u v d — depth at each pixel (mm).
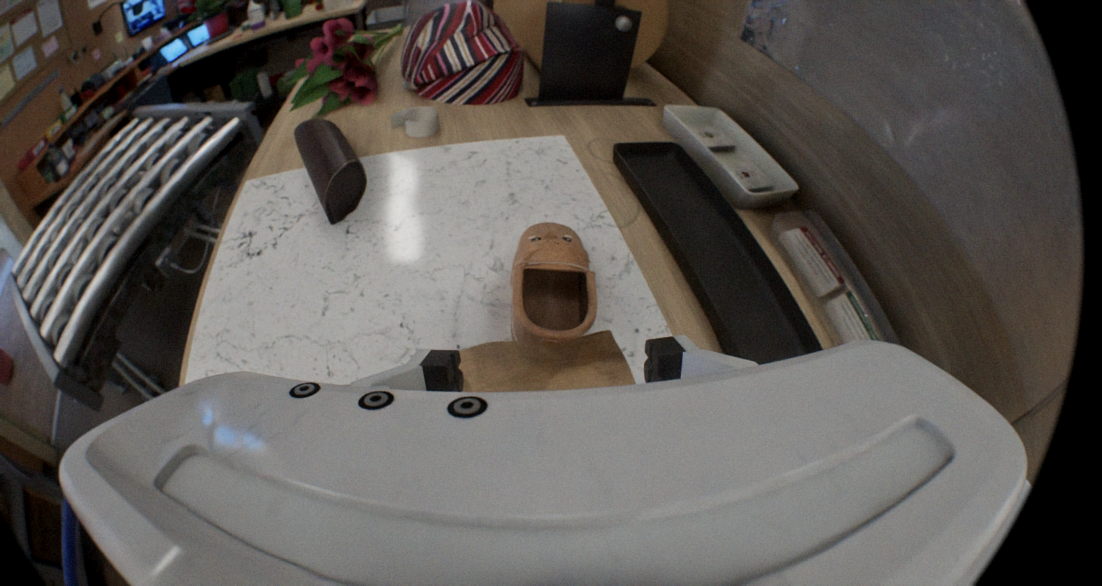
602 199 367
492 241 322
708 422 52
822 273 295
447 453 53
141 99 1085
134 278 548
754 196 345
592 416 61
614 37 432
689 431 51
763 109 415
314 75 418
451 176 379
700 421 53
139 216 562
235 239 310
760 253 302
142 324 1107
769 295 288
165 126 843
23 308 296
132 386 903
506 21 658
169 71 1427
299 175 378
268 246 307
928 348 187
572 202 360
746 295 289
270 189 362
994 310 98
